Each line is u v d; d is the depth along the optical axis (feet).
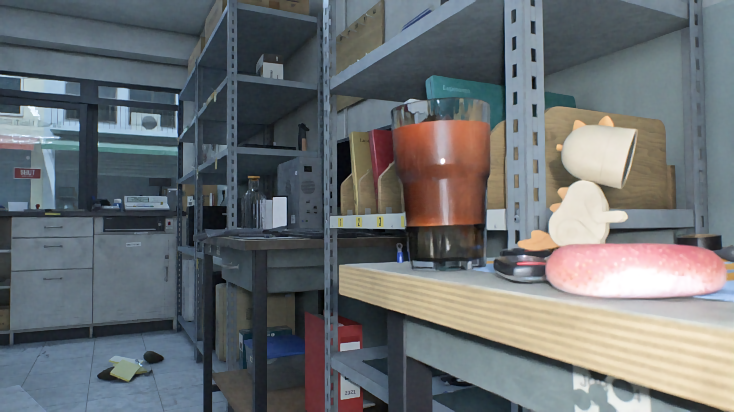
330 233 4.353
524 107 2.248
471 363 1.251
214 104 8.784
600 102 3.511
